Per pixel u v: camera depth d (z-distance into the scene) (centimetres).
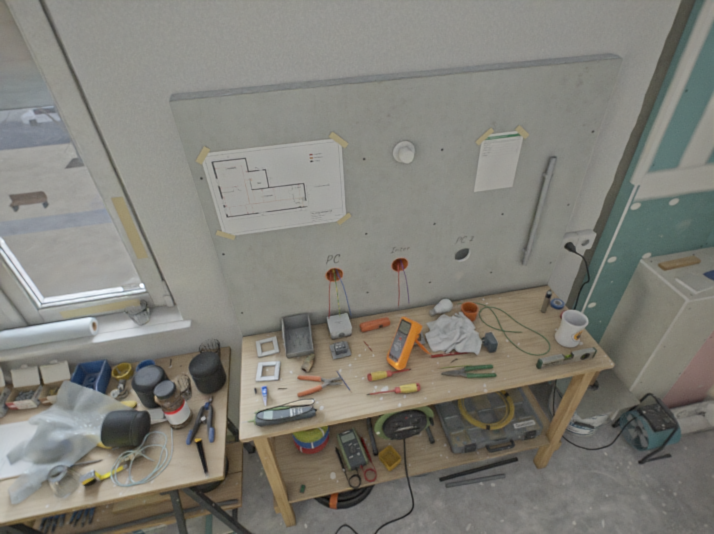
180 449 144.4
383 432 184.8
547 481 204.2
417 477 207.9
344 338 167.8
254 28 111.0
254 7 108.1
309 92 117.4
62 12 101.1
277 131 122.3
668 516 190.4
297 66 118.7
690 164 161.7
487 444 189.4
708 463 208.1
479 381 149.8
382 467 186.8
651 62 139.2
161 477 137.2
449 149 137.0
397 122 127.8
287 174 131.1
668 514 191.1
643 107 149.5
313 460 190.4
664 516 190.5
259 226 140.6
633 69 139.5
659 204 171.8
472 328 168.9
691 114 147.6
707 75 139.3
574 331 154.6
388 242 155.8
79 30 103.9
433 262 166.4
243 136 121.3
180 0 104.2
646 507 193.7
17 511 130.5
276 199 135.6
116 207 142.1
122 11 103.3
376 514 195.4
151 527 189.6
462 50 124.9
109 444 139.2
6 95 124.3
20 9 105.6
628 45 134.1
